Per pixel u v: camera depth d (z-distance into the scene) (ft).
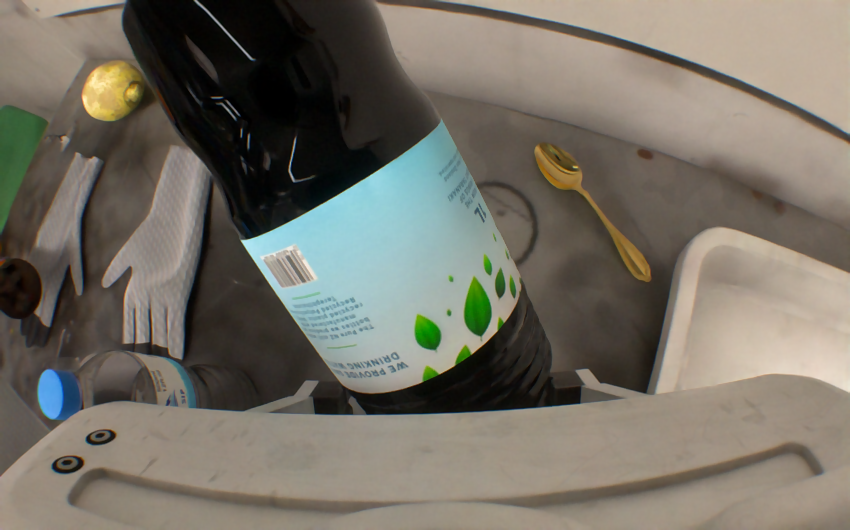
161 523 0.221
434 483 0.263
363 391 0.435
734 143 1.026
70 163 1.697
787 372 0.979
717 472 0.234
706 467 0.235
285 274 0.385
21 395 1.440
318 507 0.250
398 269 0.370
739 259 0.984
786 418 0.258
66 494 0.217
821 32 0.517
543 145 1.268
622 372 1.096
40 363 1.453
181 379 0.907
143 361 0.827
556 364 1.135
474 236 0.404
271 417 0.357
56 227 1.584
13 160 2.347
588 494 0.240
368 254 0.363
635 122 1.159
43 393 0.626
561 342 1.147
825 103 0.653
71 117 1.795
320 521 0.239
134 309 1.363
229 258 1.384
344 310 0.383
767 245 0.941
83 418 0.328
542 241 1.224
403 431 0.330
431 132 0.382
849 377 0.916
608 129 1.246
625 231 1.188
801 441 0.225
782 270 0.938
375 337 0.391
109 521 0.202
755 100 0.847
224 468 0.278
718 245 0.971
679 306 0.956
